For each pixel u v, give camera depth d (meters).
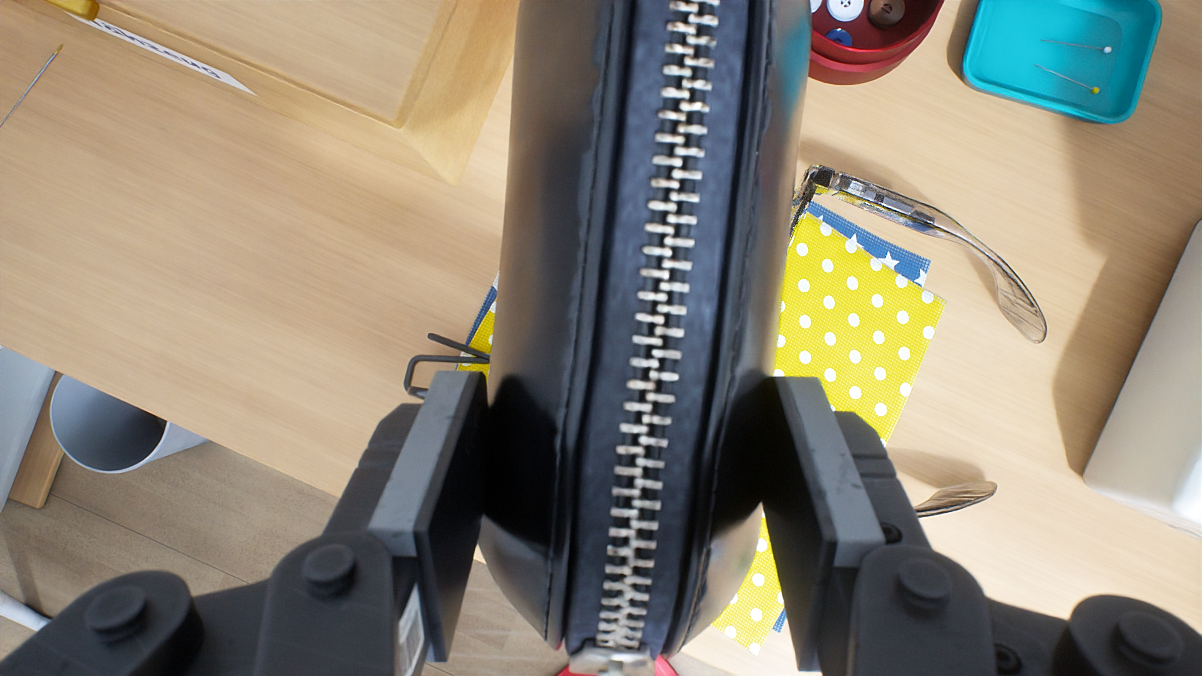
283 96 0.314
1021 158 0.371
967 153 0.372
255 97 0.352
